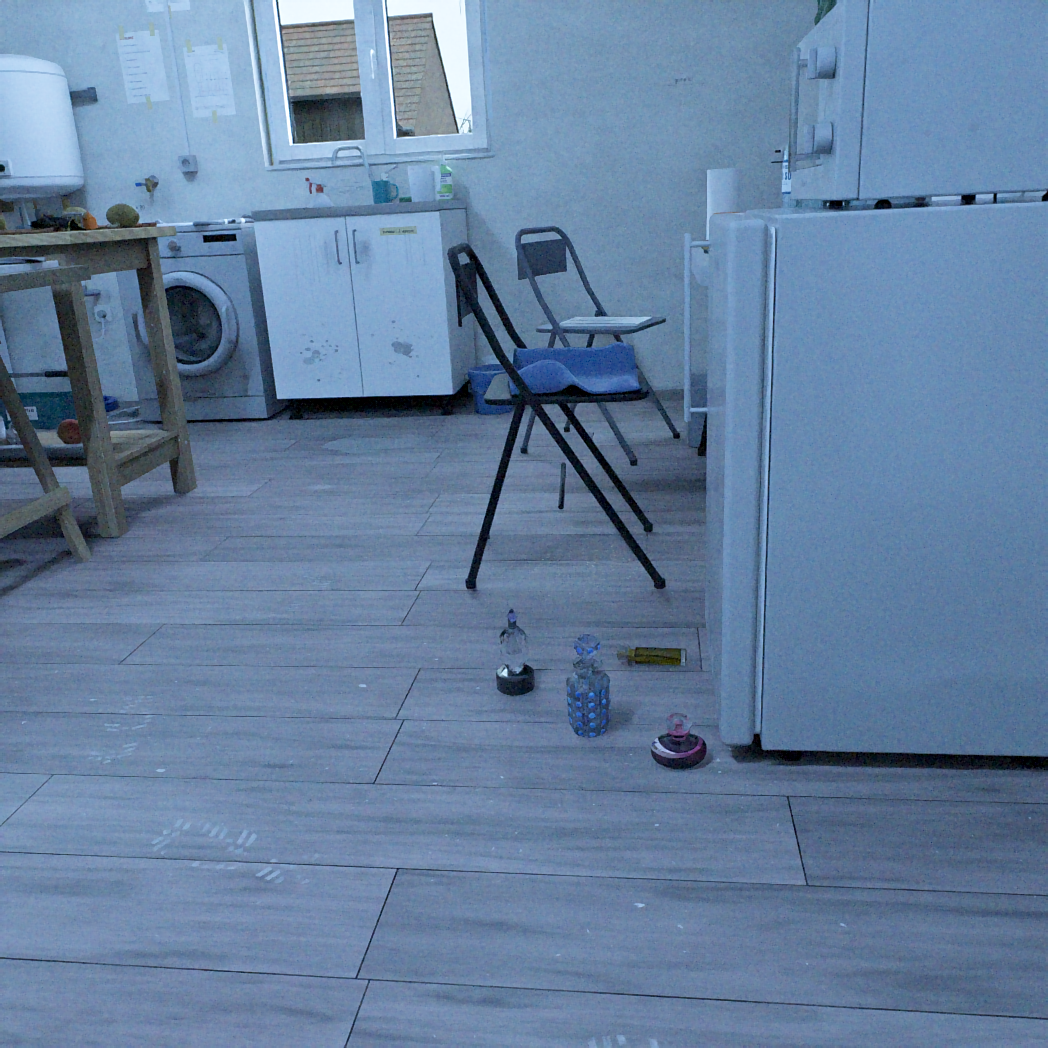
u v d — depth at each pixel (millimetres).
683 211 4383
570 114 4312
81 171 4473
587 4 4163
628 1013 1086
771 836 1371
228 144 4541
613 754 1594
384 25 4353
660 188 4364
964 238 1244
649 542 2563
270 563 2557
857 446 1346
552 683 1840
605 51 4213
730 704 1498
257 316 4230
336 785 1549
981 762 1519
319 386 4239
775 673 1471
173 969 1185
